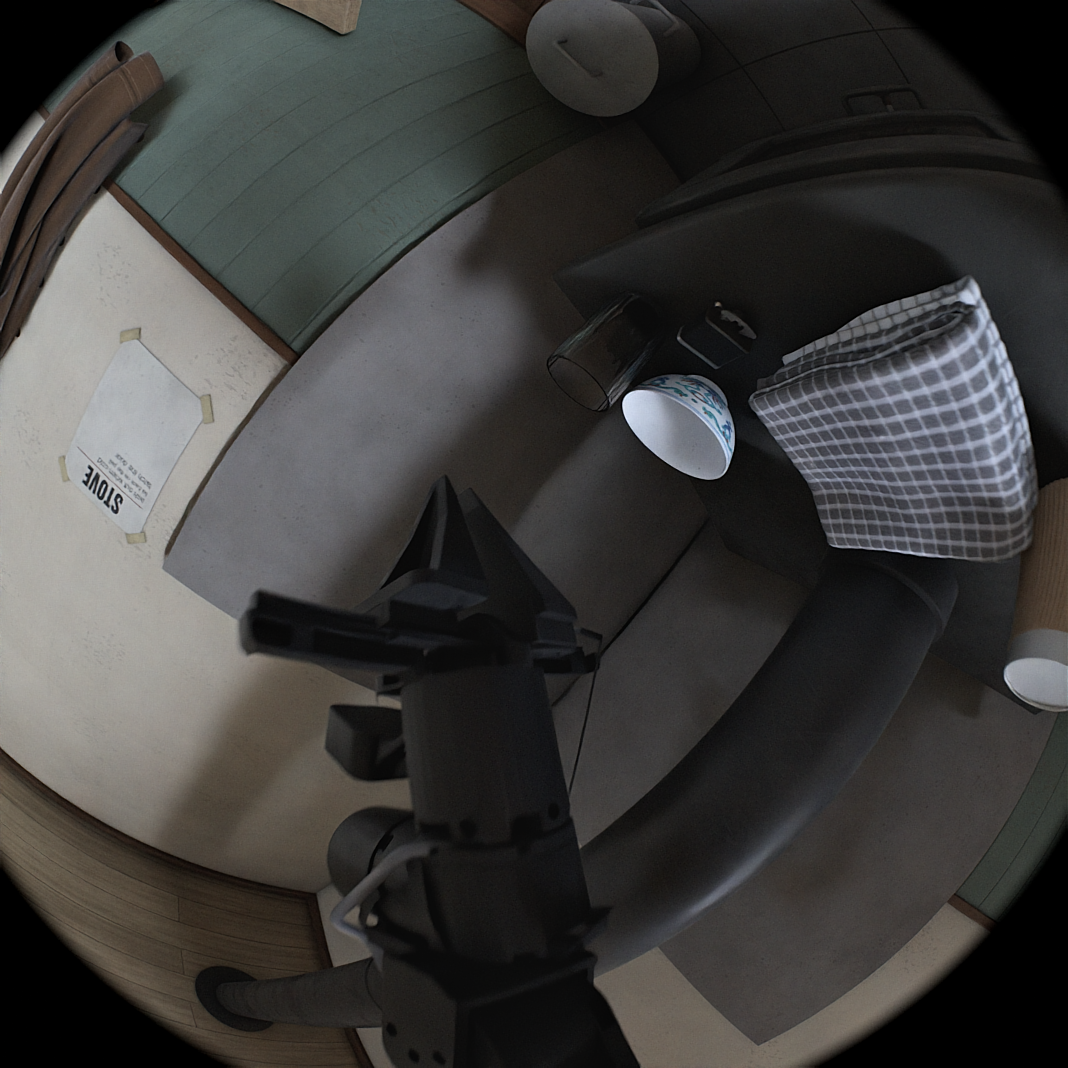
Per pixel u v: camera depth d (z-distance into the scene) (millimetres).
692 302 247
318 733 680
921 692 356
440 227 498
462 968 63
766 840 182
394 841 104
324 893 856
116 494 386
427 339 527
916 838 199
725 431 280
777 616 664
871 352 119
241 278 395
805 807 182
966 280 62
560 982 60
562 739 820
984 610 163
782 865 342
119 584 417
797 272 156
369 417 528
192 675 521
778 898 298
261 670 588
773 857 179
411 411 553
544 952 60
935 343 77
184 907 399
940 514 123
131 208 234
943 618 185
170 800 529
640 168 557
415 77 352
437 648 121
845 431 158
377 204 442
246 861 687
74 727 364
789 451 218
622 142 521
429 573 109
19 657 266
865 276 120
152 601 457
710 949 286
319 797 733
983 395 68
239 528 484
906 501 144
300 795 706
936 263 76
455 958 71
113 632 420
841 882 244
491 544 174
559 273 331
